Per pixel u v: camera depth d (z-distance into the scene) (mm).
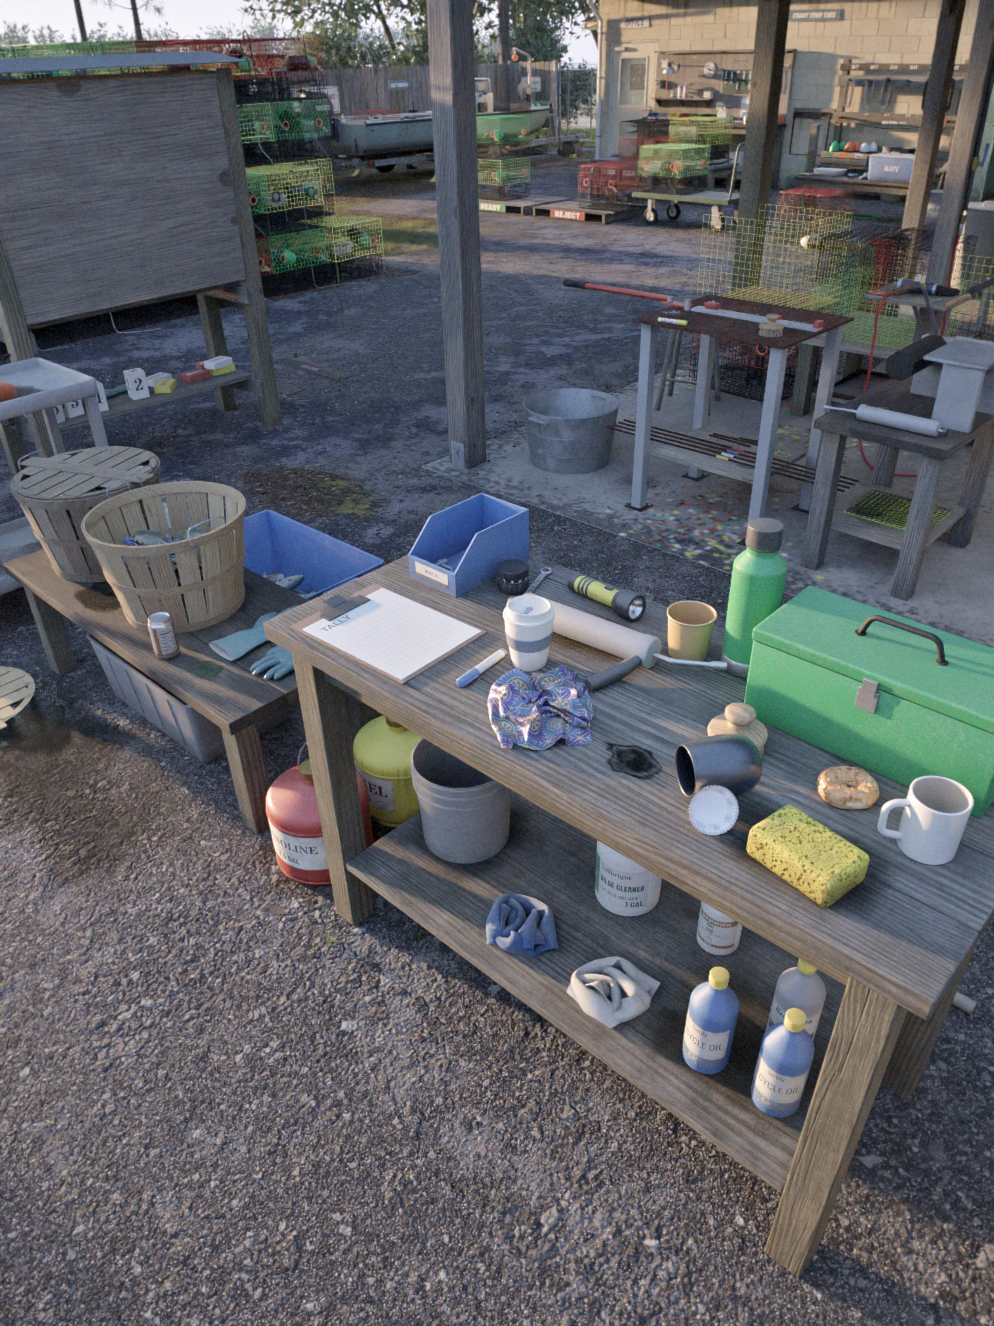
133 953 2232
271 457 4992
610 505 4355
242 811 2566
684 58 14415
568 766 1472
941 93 7190
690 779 1416
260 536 3703
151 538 2637
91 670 3284
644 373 3979
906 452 4846
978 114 4030
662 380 5388
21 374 3605
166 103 4299
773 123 5610
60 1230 1689
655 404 5576
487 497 2074
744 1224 1676
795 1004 1629
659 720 1566
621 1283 1599
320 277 9049
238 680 2453
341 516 4326
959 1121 1824
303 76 18267
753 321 3788
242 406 5747
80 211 4203
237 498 2747
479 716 1588
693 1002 1633
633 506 4331
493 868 2141
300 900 2364
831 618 1500
